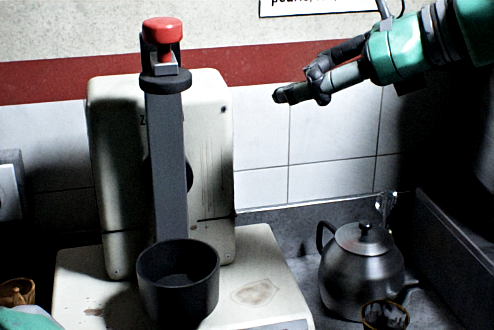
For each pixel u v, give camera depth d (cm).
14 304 78.0
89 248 83.7
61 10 78.7
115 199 71.4
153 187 68.0
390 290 85.5
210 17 83.6
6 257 90.2
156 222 70.0
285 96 63.2
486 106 81.4
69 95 83.6
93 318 70.7
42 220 90.6
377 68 57.6
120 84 71.3
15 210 84.1
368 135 97.4
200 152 71.4
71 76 82.6
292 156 95.8
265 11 84.5
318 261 101.3
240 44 86.2
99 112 66.6
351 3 86.9
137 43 82.8
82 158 87.9
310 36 88.1
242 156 93.8
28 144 85.2
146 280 64.0
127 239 74.0
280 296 74.2
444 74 95.9
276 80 89.8
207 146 71.2
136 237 74.2
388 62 57.0
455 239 87.0
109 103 66.8
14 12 77.5
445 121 99.6
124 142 68.7
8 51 79.4
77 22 79.8
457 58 57.7
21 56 80.0
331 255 87.6
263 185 96.8
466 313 86.0
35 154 86.1
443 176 104.3
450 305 90.2
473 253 82.8
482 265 80.8
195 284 63.5
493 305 79.2
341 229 89.8
